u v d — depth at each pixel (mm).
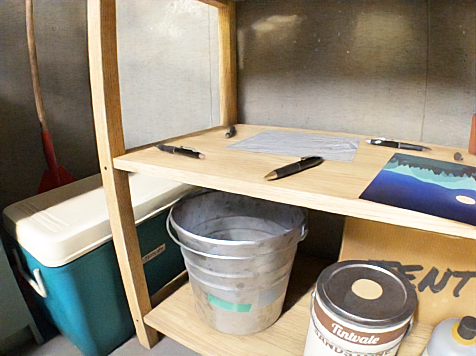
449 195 299
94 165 1257
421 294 528
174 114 988
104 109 467
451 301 494
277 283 538
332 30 650
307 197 326
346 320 365
